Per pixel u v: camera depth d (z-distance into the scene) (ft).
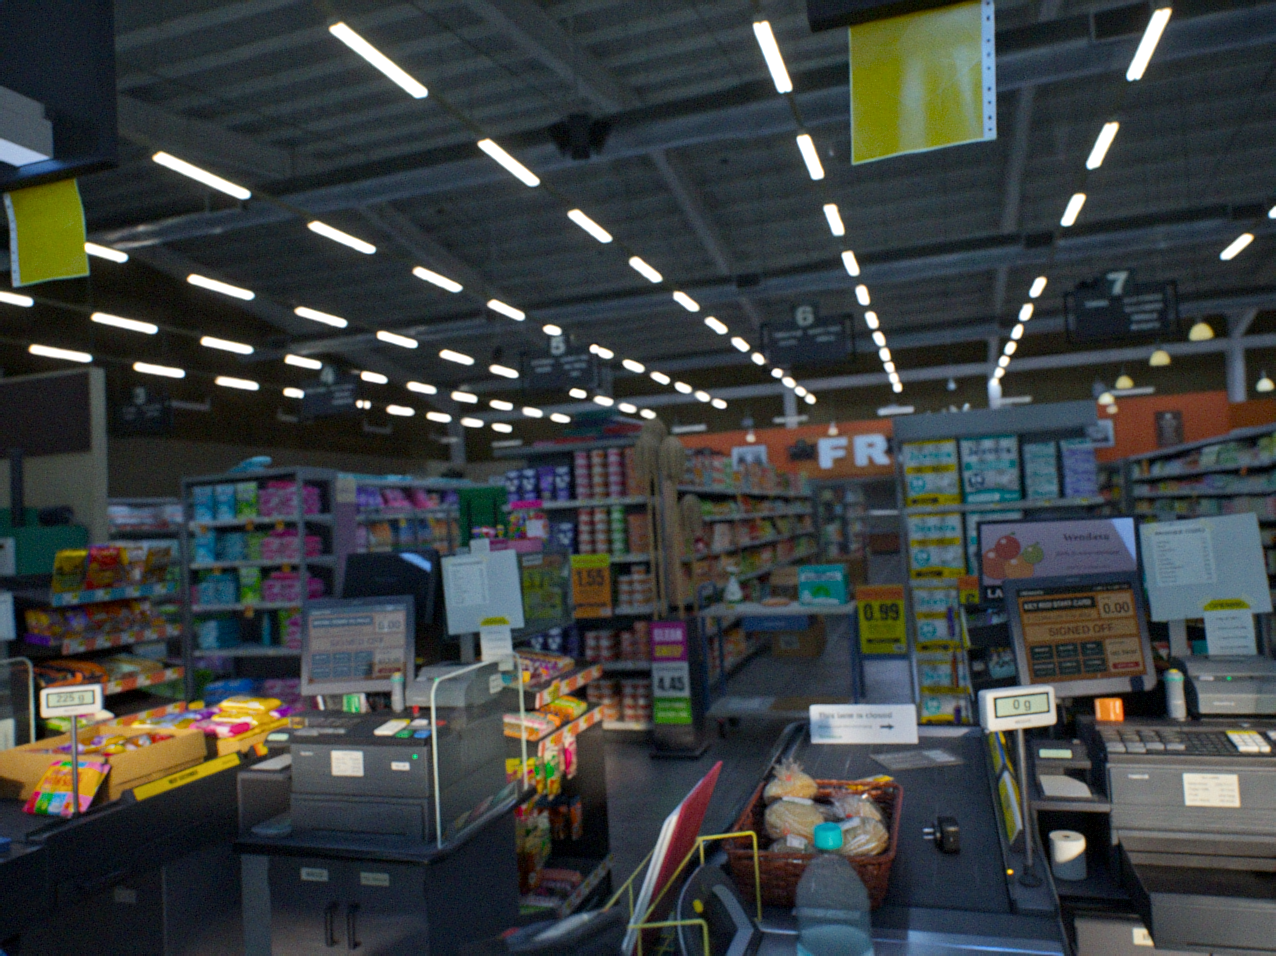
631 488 20.498
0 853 6.558
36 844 6.724
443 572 9.941
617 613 20.469
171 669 13.723
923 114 5.192
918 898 4.939
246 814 8.497
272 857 8.430
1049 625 7.384
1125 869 6.138
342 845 8.083
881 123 5.259
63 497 28.431
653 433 19.643
